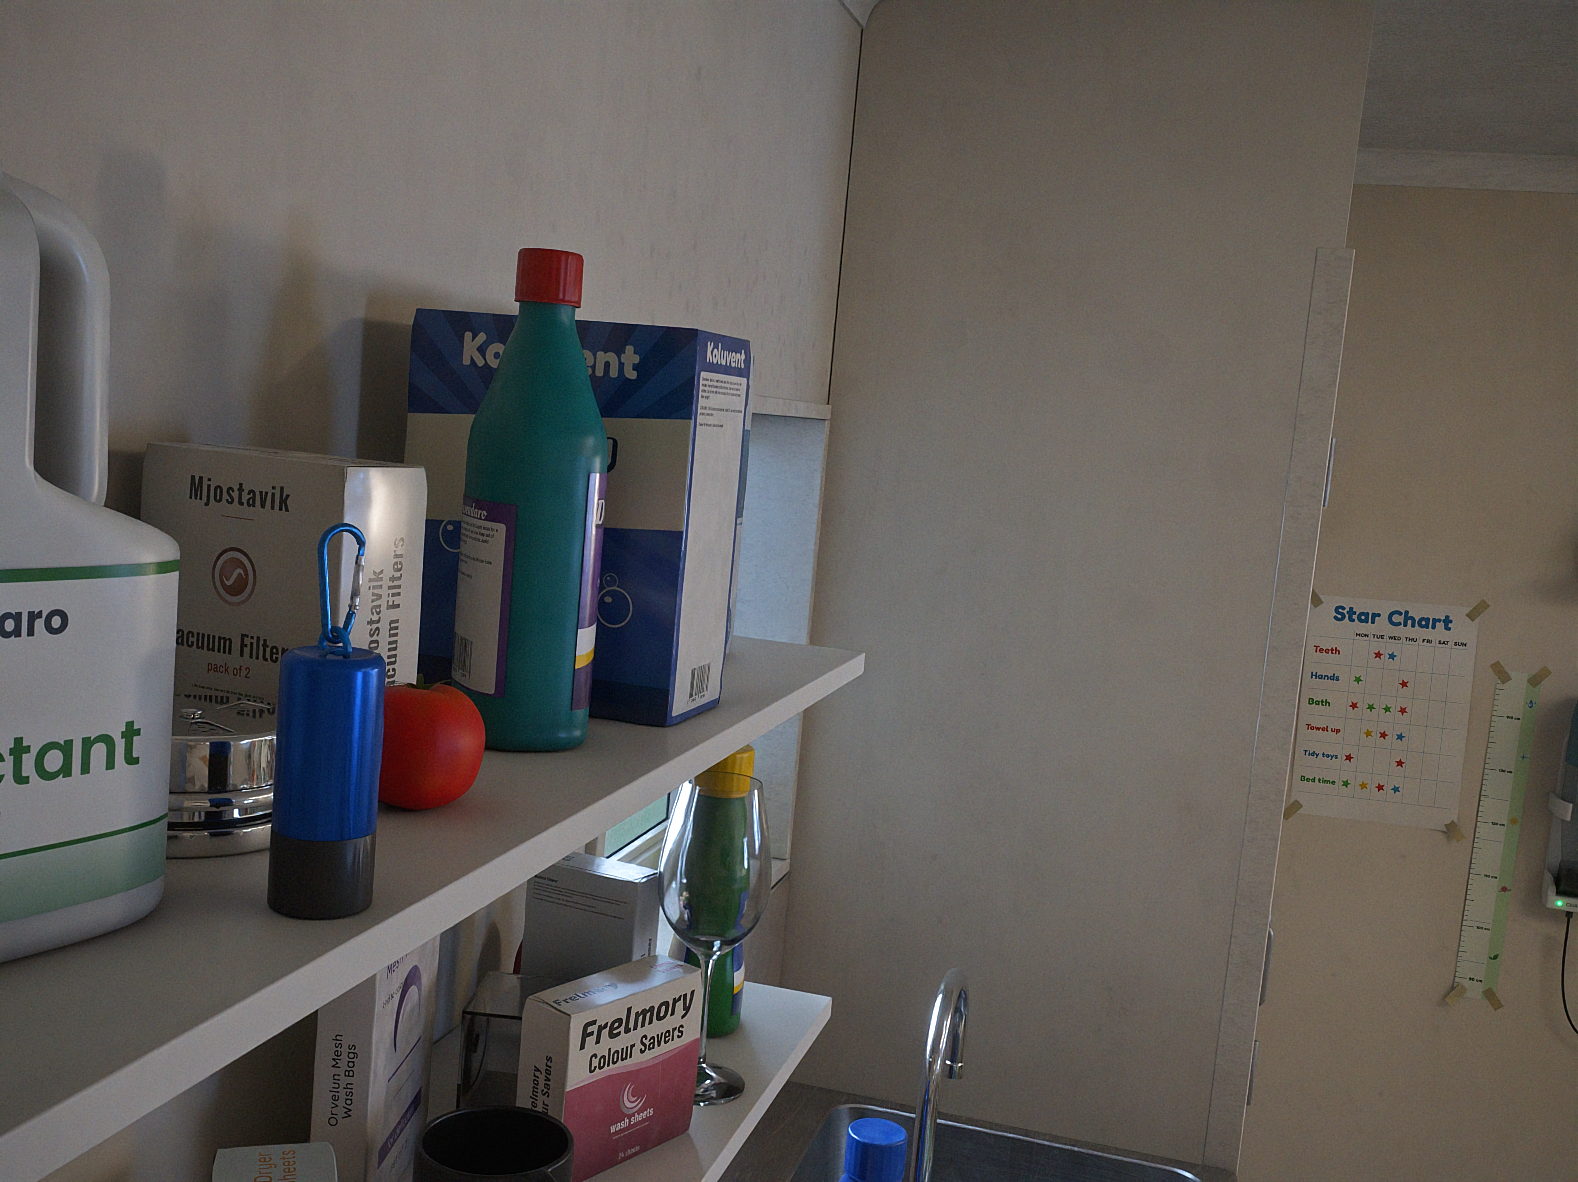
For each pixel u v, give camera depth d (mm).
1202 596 2000
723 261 1616
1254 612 1985
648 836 2037
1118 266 1994
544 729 823
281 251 869
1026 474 2047
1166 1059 2063
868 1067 2174
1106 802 2055
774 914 2115
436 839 653
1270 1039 3024
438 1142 889
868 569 2114
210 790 602
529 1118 907
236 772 608
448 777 682
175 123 771
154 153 759
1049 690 2063
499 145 1106
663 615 913
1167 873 2042
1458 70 2207
